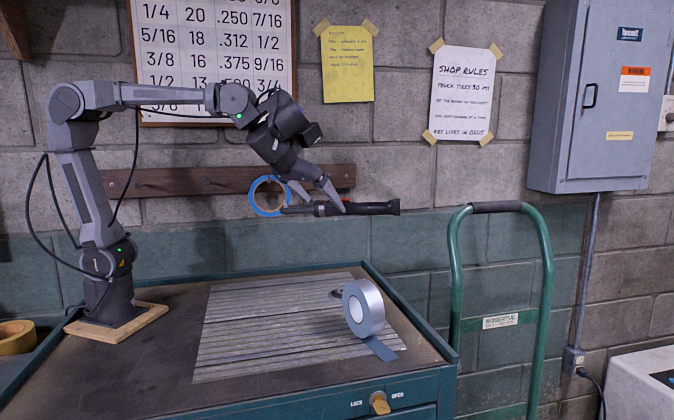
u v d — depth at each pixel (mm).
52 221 854
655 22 1011
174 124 867
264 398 507
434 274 1147
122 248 679
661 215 1340
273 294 819
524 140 1136
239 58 873
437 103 1025
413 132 1034
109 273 643
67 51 795
